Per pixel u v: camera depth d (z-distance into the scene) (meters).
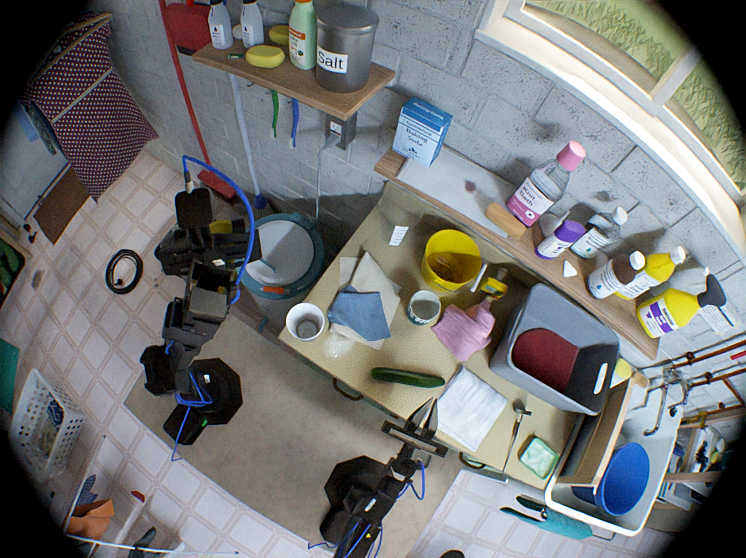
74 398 1.471
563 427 0.921
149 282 1.800
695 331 0.721
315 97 0.648
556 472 0.885
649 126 0.514
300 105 0.980
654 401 1.002
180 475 1.455
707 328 0.676
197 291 0.383
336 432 0.986
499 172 0.804
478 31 0.521
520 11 0.544
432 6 0.524
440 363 0.956
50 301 1.640
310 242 1.330
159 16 0.851
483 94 0.651
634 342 0.703
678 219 0.554
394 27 0.607
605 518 1.016
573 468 0.829
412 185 0.760
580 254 0.736
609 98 0.515
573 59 0.550
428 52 0.625
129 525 1.266
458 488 1.611
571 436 0.931
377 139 0.948
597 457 0.708
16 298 1.583
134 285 1.764
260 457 0.928
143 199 1.981
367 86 0.676
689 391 0.916
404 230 0.958
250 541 1.380
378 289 1.006
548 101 0.570
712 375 0.765
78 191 1.939
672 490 1.167
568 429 0.920
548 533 1.525
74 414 1.312
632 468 1.028
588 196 0.687
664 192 0.534
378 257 1.047
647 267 0.607
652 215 0.597
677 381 0.861
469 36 0.547
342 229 1.518
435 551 1.464
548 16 0.832
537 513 1.575
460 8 0.500
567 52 0.559
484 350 0.983
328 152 1.121
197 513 1.391
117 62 1.267
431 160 0.754
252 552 1.356
